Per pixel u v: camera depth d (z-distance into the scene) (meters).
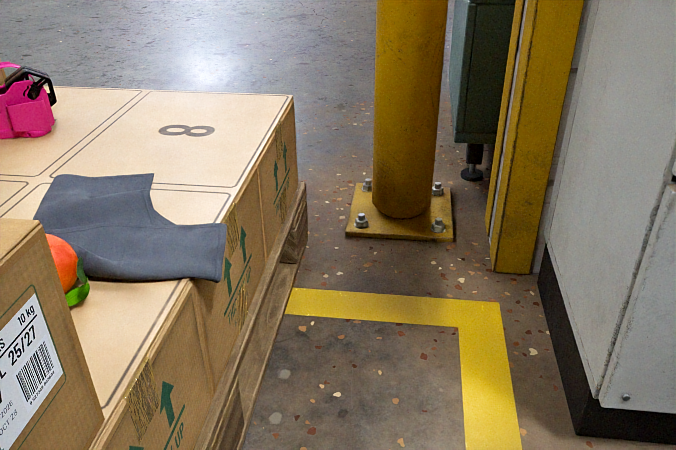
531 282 1.184
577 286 0.902
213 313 0.724
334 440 0.865
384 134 1.262
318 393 0.942
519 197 1.114
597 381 0.786
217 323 0.742
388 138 1.260
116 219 0.723
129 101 1.110
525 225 1.144
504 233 1.159
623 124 0.748
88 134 0.978
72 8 3.409
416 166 1.284
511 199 1.118
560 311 0.990
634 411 0.829
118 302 0.606
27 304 0.366
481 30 1.322
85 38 2.832
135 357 0.538
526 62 0.983
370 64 2.444
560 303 0.993
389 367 0.989
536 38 0.961
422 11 1.110
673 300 0.677
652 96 0.662
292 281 1.164
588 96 0.906
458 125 1.445
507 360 1.000
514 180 1.097
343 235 1.336
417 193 1.322
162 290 0.622
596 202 0.836
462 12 1.449
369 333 1.060
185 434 0.651
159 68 2.416
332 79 2.281
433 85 1.204
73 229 0.707
